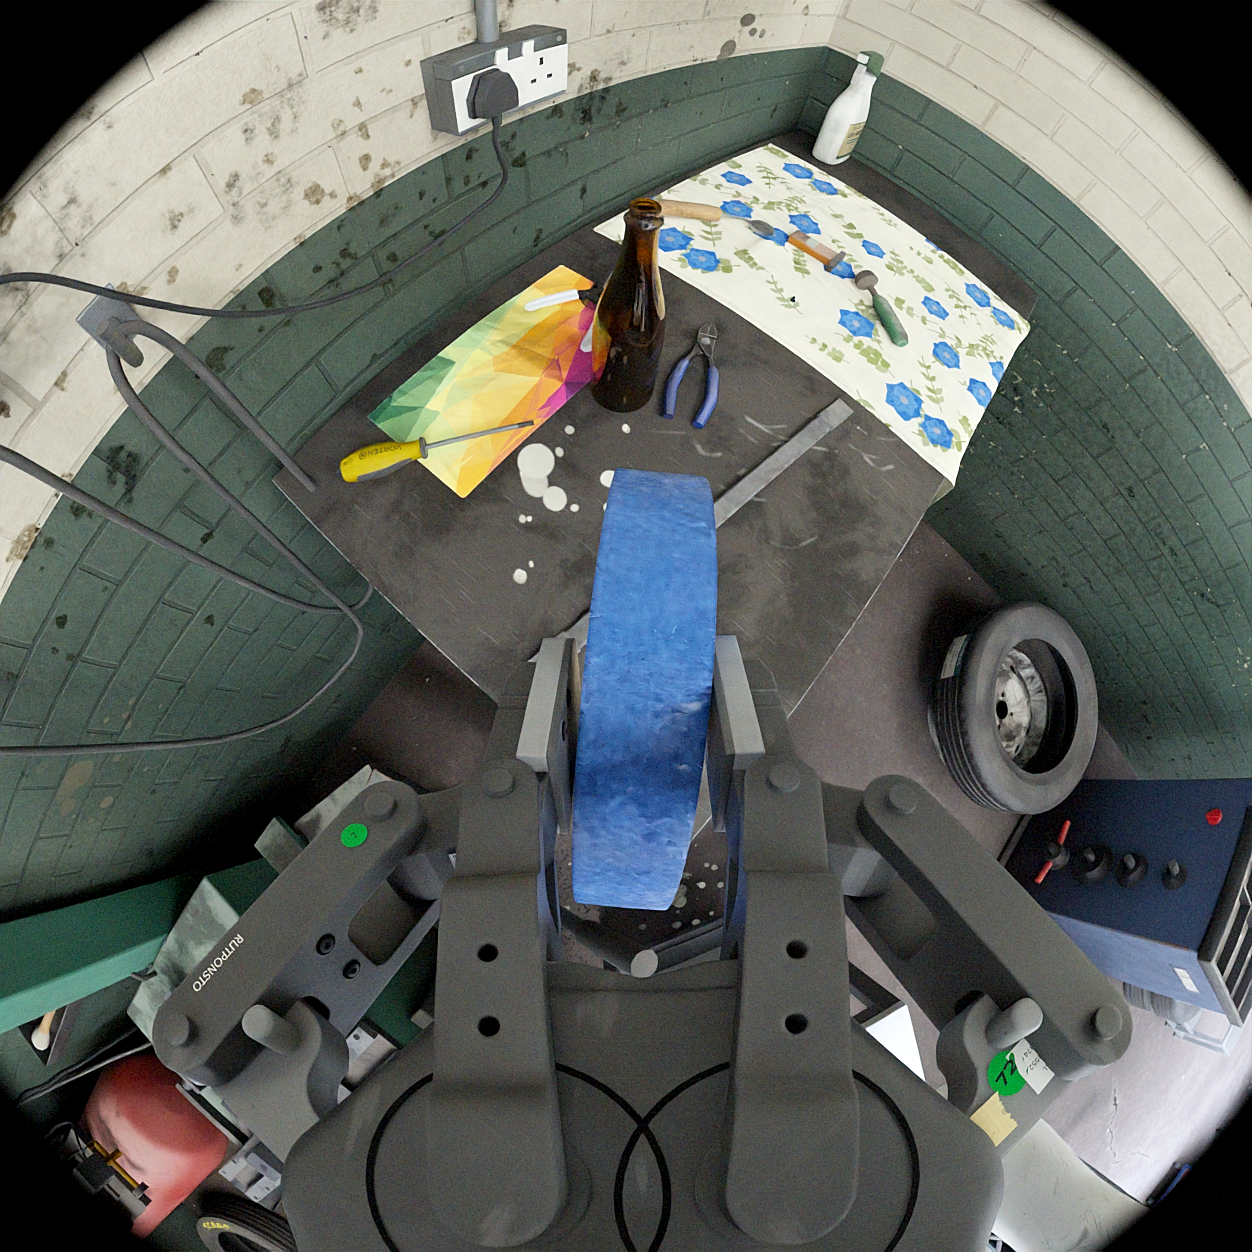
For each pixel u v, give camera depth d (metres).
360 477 0.513
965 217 0.718
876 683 1.485
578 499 0.550
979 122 0.510
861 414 0.603
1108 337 0.678
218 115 0.174
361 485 0.535
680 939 1.130
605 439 0.565
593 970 0.058
